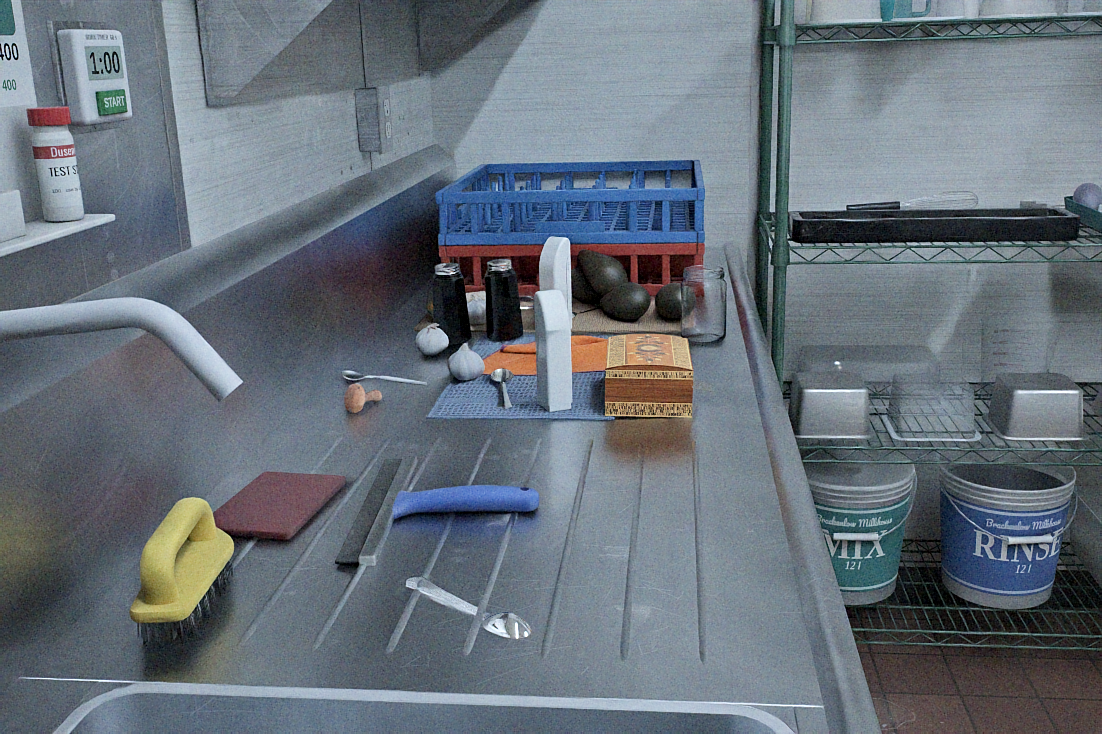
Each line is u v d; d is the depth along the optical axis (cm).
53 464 89.9
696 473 120.4
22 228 86.8
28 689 83.6
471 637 88.5
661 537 105.8
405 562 102.3
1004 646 224.4
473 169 240.2
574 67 245.2
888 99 240.0
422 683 82.7
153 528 107.1
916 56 236.9
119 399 100.5
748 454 126.1
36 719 79.7
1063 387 216.1
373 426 139.3
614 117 247.3
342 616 92.9
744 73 241.7
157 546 88.3
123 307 62.7
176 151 122.7
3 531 83.2
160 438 108.5
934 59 236.7
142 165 115.3
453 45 237.1
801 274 252.7
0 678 82.9
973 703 231.1
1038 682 237.8
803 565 97.3
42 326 63.4
